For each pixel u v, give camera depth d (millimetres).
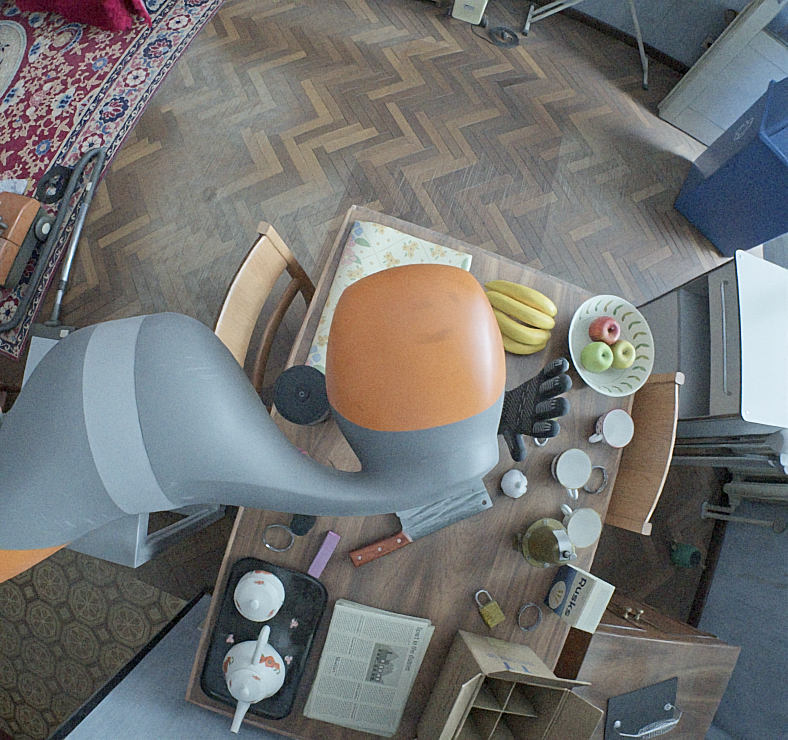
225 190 1777
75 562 1467
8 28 1848
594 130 2017
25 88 1780
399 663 832
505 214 1874
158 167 1770
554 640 886
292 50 1938
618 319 983
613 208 1942
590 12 2089
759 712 1051
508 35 2083
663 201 1987
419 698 840
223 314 855
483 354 270
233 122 1837
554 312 936
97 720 623
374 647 834
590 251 1887
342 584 871
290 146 1838
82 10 1720
